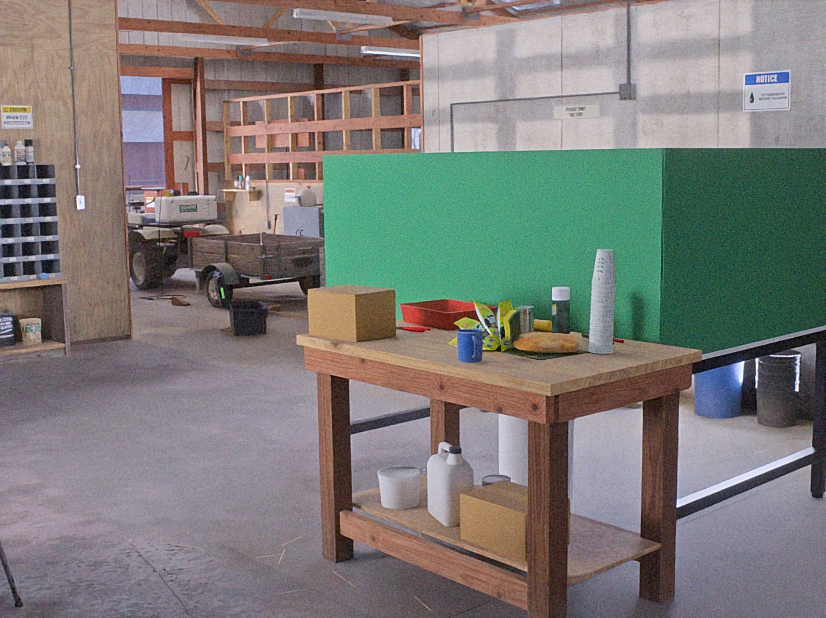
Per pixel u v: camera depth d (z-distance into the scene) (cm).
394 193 464.0
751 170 397.7
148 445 571.1
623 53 671.7
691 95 637.4
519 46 737.2
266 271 1074.5
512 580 330.9
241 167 1620.0
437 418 432.3
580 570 331.4
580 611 352.6
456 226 437.5
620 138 680.5
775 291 417.6
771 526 430.0
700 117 634.3
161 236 1258.2
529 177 405.2
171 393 701.0
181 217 1257.3
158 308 1119.0
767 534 420.9
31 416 640.5
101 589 376.0
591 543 354.7
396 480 390.1
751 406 628.1
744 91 610.1
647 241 368.0
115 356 840.1
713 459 526.8
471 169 427.7
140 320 1034.1
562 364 329.5
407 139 1284.7
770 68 596.3
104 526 442.7
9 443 578.0
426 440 573.9
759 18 598.0
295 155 1453.7
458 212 435.8
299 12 1074.7
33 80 847.5
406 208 459.2
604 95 686.5
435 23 1757.7
